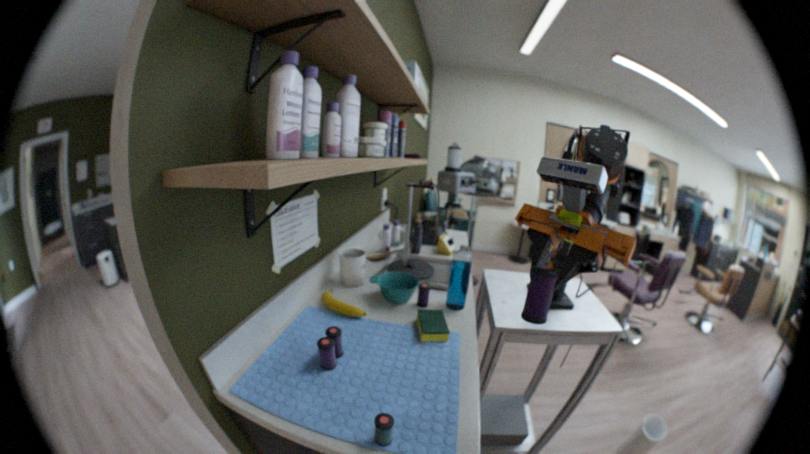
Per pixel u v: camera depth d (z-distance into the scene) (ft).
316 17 1.079
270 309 1.818
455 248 4.196
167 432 2.215
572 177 0.814
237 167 0.733
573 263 0.868
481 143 11.285
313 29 1.125
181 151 0.944
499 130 10.916
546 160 0.932
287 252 2.078
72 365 1.692
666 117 7.470
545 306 0.897
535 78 9.725
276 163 0.749
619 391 3.700
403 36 4.720
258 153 1.564
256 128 1.486
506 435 2.741
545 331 1.962
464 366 1.708
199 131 1.030
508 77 10.038
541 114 10.203
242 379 1.336
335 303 2.240
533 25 5.216
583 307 2.272
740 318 3.639
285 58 1.074
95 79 3.539
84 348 2.456
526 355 5.457
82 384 1.580
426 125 9.711
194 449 2.208
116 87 0.571
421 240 3.829
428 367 1.686
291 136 1.225
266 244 1.803
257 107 1.439
